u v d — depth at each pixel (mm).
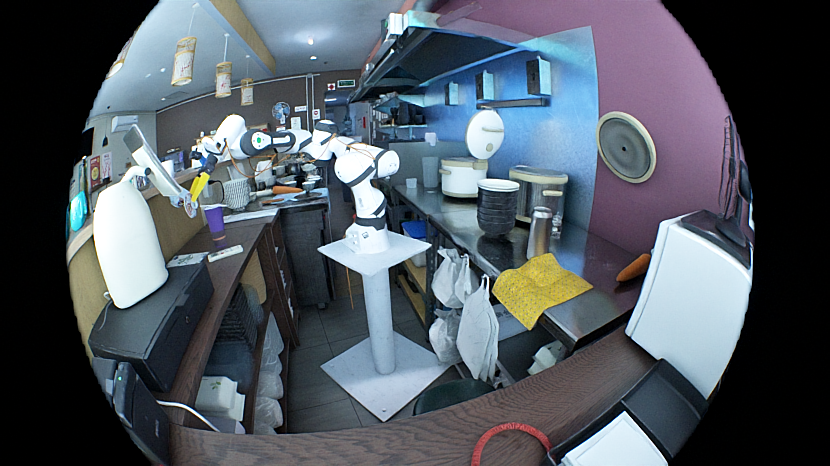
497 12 1305
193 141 5088
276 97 5447
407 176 2004
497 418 353
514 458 279
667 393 279
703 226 327
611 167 870
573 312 581
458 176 1498
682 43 318
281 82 5348
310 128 5968
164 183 524
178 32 1510
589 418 311
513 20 1203
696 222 350
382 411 1148
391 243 1192
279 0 1838
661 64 501
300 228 1637
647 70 582
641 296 417
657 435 207
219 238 988
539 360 750
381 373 1377
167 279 539
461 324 992
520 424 325
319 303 1903
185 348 438
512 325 973
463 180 1497
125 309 383
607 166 925
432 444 320
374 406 1175
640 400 299
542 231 781
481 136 1319
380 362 1343
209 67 3198
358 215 1083
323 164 1215
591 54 816
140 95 2687
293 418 1071
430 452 307
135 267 412
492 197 948
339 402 1199
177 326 429
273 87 5332
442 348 1249
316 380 1327
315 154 1181
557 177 1027
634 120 636
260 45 2825
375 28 3196
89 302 294
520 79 1325
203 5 1005
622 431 232
